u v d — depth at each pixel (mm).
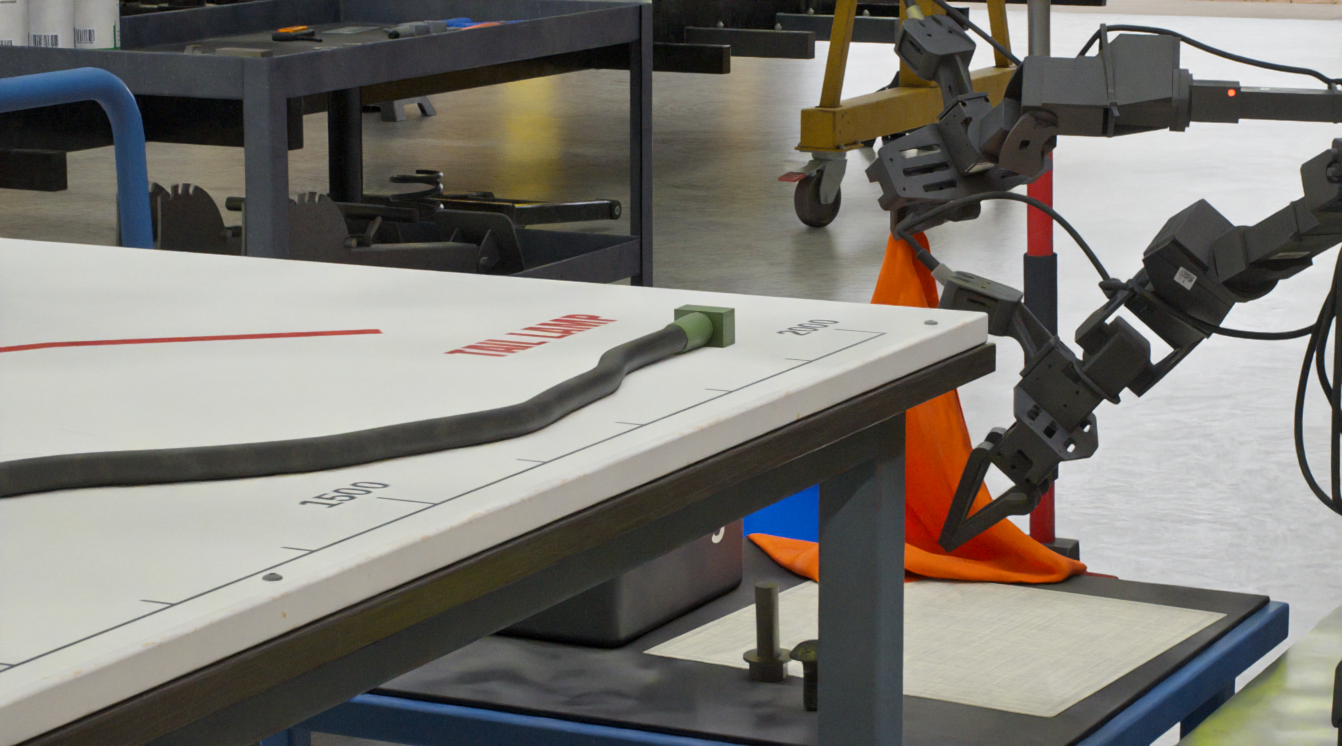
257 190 3895
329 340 1936
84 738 1244
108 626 1307
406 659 1525
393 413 1724
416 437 1616
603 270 4636
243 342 1930
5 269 2199
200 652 1313
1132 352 2185
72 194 9638
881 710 2026
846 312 2030
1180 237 2086
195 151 10663
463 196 8989
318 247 4277
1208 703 2586
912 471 2715
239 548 1434
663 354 1865
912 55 2581
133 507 1512
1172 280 2120
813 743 2212
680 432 1677
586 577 1674
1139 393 2204
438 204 8010
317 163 10360
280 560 1413
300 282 2146
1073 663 2401
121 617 1321
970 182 2574
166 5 7960
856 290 7934
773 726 2250
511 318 2010
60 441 1655
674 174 10092
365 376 1825
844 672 2028
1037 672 2378
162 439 1660
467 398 1763
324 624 1385
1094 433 2245
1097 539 5440
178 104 7417
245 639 1341
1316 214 1923
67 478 1543
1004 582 2630
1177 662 2409
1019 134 2499
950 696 2318
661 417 1713
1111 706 2298
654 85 12744
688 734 2245
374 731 2339
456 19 4707
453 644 1562
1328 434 6269
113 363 1864
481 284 2138
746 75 13127
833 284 8023
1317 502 5707
